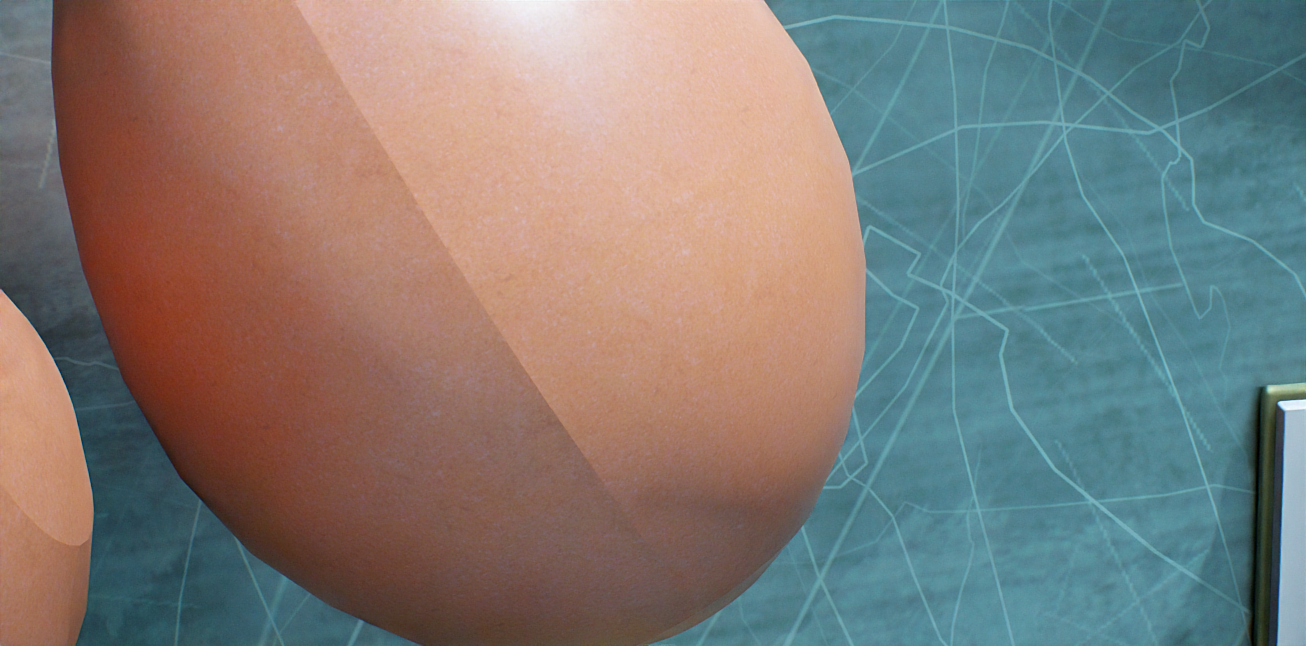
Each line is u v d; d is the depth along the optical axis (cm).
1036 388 26.4
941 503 26.6
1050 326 26.2
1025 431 26.5
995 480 26.6
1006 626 27.0
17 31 24.7
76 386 25.6
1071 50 25.6
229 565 26.2
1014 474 26.6
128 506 26.0
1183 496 26.8
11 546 18.3
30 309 25.4
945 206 25.8
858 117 25.6
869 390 26.3
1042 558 26.8
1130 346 26.4
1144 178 25.9
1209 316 26.3
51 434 18.9
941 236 25.9
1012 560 26.8
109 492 25.9
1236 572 27.1
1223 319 26.4
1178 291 26.3
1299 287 26.3
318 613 26.4
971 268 26.0
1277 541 26.5
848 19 25.3
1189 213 26.1
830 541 26.6
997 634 27.0
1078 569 26.9
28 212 25.2
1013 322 26.2
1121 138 25.8
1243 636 27.2
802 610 26.8
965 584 26.8
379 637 26.5
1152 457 26.7
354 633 26.5
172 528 26.0
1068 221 26.0
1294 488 26.3
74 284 25.4
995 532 26.7
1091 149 25.8
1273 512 26.6
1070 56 25.6
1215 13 25.6
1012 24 25.5
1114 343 26.3
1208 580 27.0
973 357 26.3
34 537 18.5
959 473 26.5
